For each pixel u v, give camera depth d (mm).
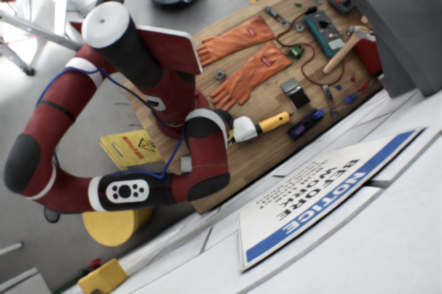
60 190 491
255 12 973
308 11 938
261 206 393
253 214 373
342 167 285
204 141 545
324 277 115
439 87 274
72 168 1766
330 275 113
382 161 204
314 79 937
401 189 141
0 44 1450
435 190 110
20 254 1685
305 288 116
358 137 400
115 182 537
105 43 319
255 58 934
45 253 1686
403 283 75
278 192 413
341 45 909
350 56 948
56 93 473
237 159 905
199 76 941
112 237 1298
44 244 1695
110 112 1812
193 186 530
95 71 526
